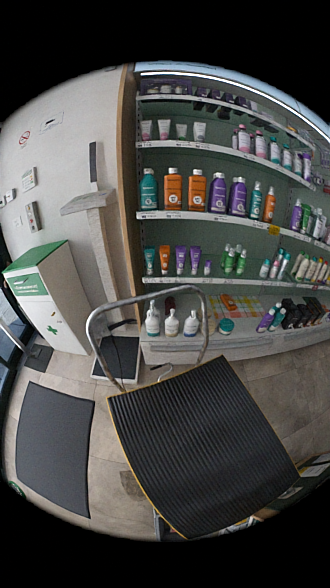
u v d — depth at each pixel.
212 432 0.327
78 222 0.791
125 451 0.282
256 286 1.104
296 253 0.869
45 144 0.349
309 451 0.312
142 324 0.942
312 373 0.896
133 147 0.456
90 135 0.406
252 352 0.987
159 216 0.531
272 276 0.725
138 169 0.584
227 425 0.338
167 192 0.485
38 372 0.990
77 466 0.451
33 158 0.392
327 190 0.403
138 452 0.283
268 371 1.031
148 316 0.841
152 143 0.350
